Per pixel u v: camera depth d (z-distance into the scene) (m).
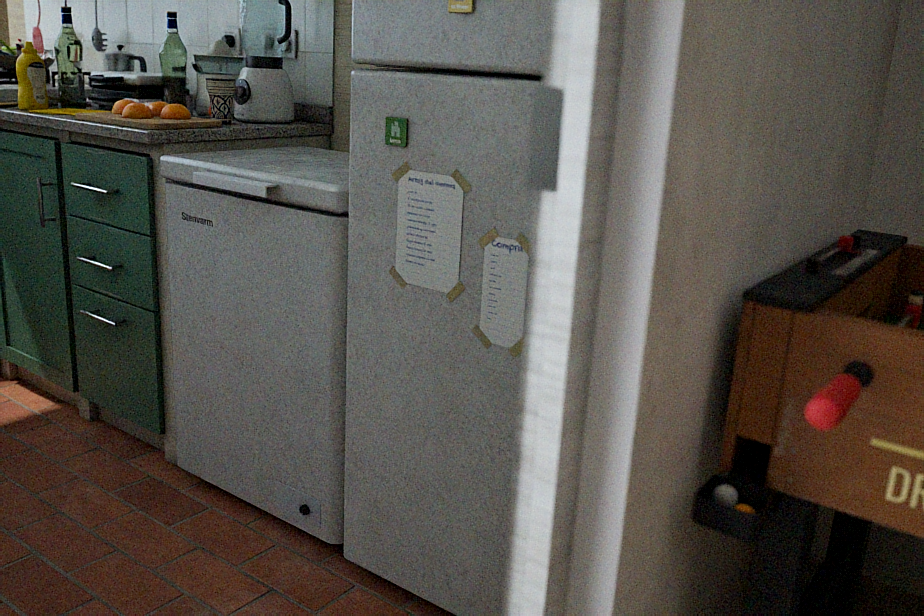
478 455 1.569
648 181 0.862
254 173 1.820
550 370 0.909
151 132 2.022
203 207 1.948
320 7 2.433
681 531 1.145
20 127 2.474
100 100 2.565
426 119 1.491
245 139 2.265
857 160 1.543
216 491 2.194
